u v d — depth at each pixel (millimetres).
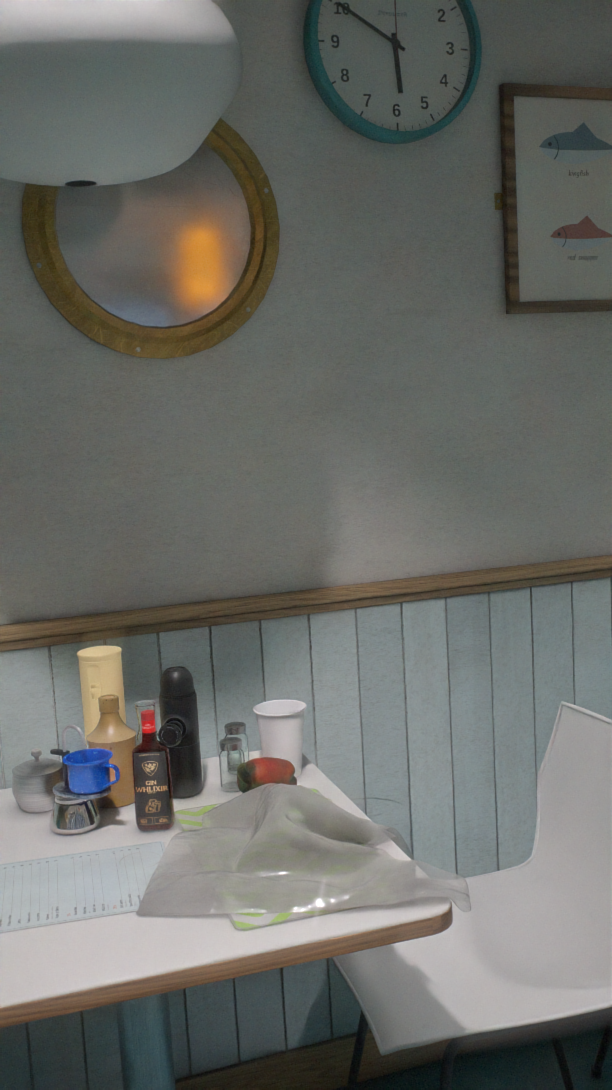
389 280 2024
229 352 1936
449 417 2095
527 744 2223
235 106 1894
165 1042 1550
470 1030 1498
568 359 2170
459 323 2082
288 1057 2105
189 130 1334
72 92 1213
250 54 1894
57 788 1613
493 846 2221
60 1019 1951
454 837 2190
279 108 1921
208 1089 2055
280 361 1970
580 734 1881
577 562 2201
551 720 2237
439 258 2054
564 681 2238
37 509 1852
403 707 2119
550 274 2123
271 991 2086
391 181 2005
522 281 2104
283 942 1245
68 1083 1969
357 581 2066
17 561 1850
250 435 1965
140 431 1897
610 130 2134
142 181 1844
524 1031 2286
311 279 1973
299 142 1939
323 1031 2133
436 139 2027
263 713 1766
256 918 1301
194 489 1940
